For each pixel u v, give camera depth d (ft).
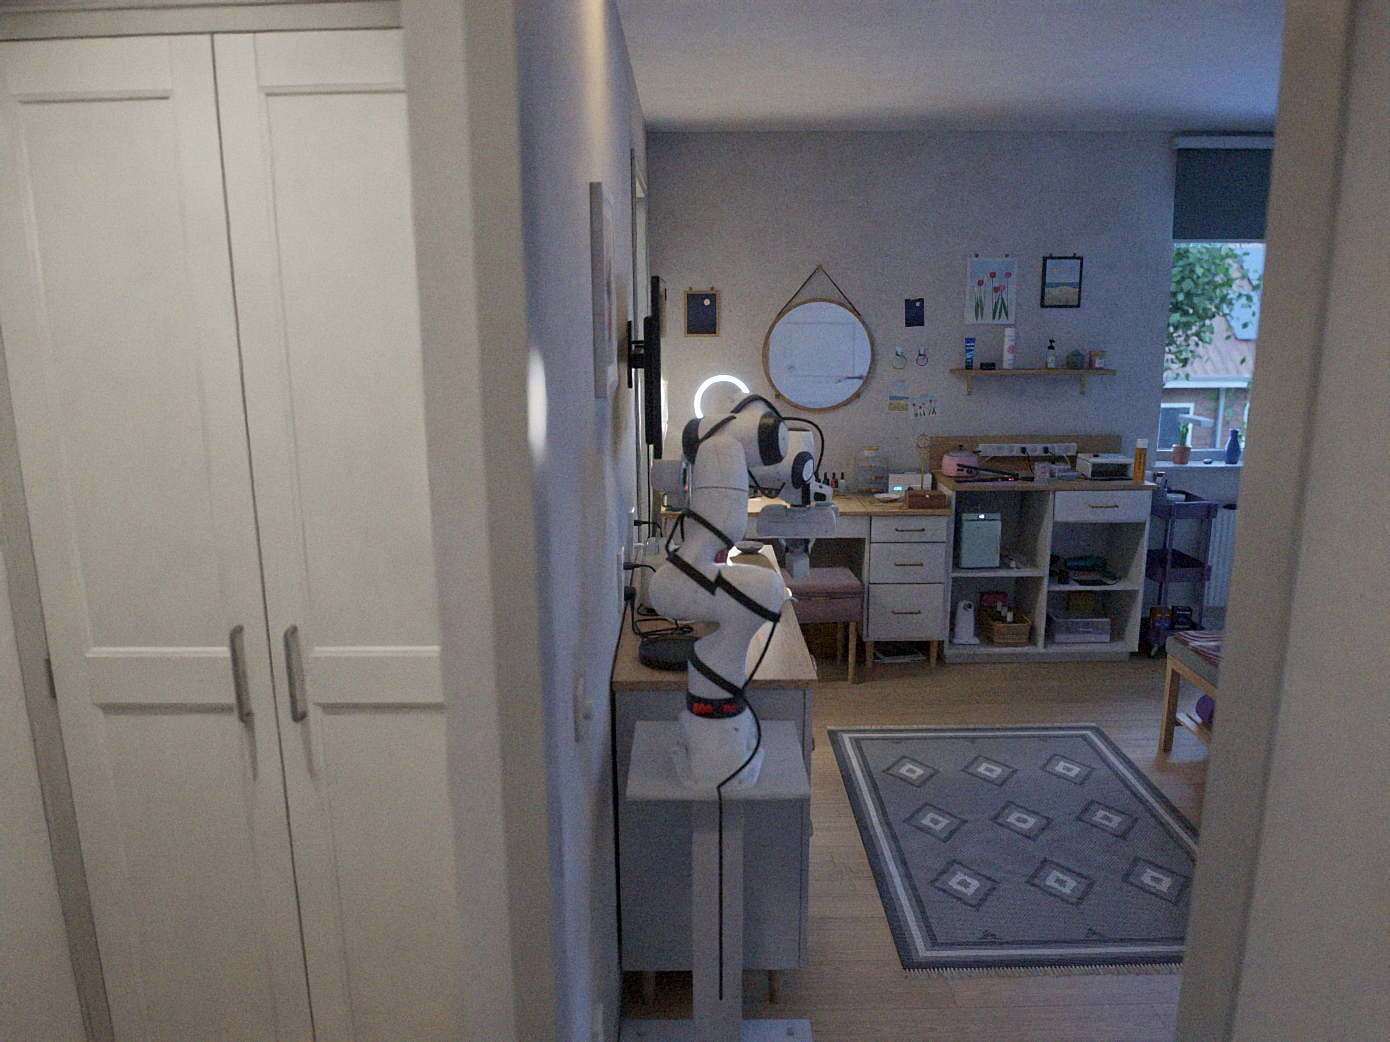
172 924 6.220
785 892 7.807
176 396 5.508
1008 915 9.310
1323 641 3.502
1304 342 3.531
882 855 10.367
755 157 15.577
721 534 6.308
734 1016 6.920
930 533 15.120
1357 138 3.273
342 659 5.810
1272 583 3.750
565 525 4.891
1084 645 15.861
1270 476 3.758
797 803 7.643
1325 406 3.479
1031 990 8.303
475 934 4.013
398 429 5.549
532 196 3.610
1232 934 4.027
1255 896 3.931
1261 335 3.804
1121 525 16.168
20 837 5.780
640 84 12.058
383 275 5.370
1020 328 16.138
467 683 3.782
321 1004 6.312
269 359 5.439
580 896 5.376
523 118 3.416
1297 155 3.546
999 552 15.592
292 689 5.714
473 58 3.284
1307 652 3.596
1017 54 10.620
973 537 15.534
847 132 15.496
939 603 15.357
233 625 5.767
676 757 6.560
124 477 5.606
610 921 7.308
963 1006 8.129
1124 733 13.238
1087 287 15.997
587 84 6.113
